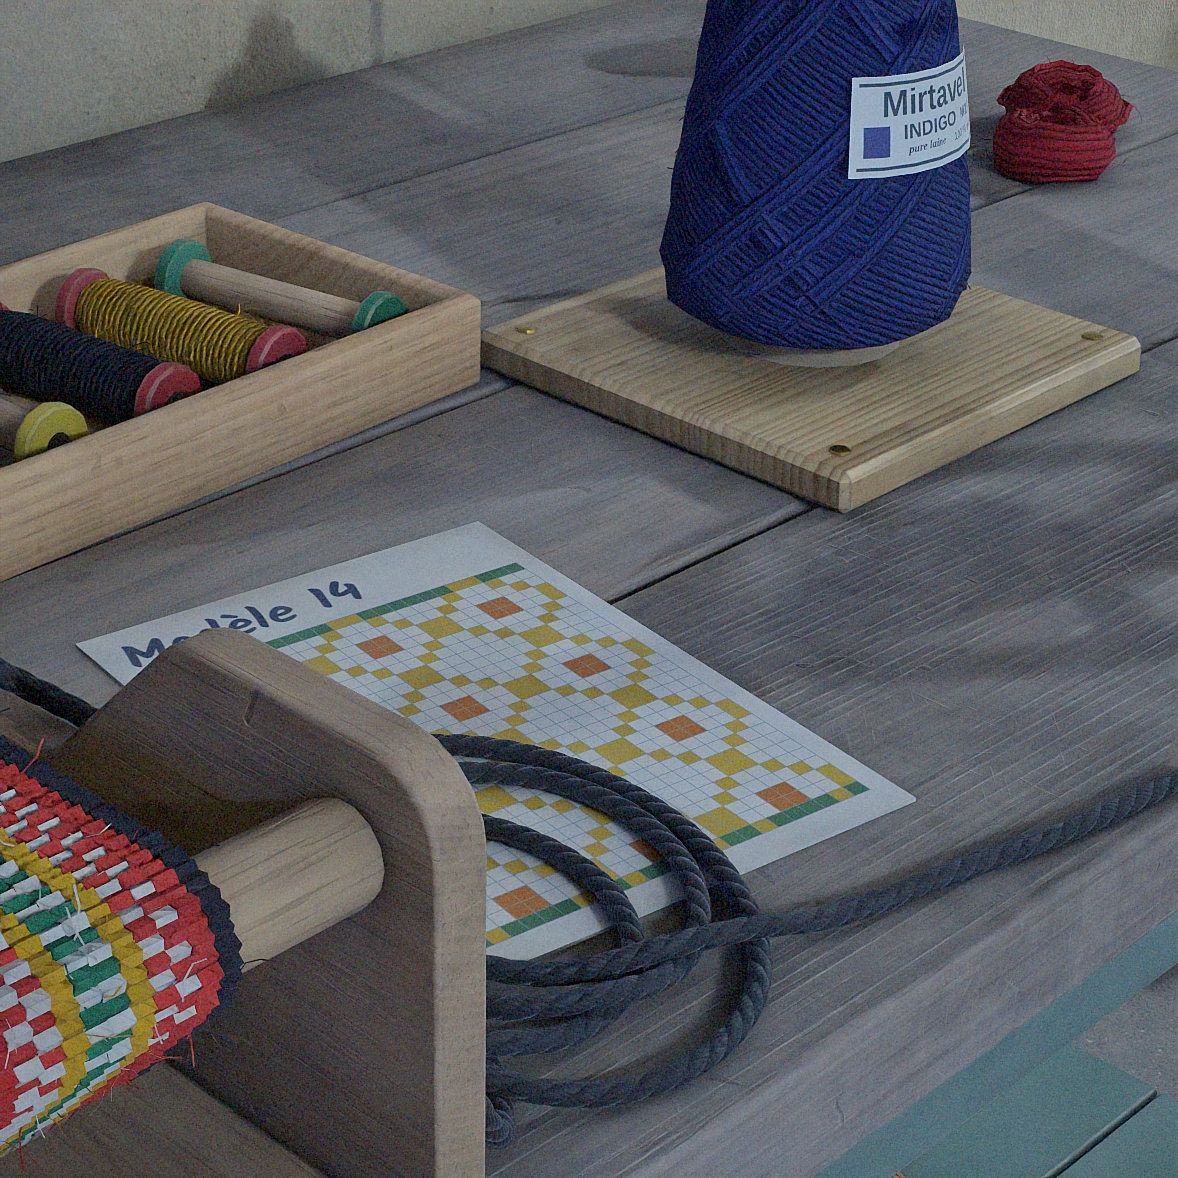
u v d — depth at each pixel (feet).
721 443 3.004
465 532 2.853
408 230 3.698
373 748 1.670
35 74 3.957
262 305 3.229
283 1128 1.894
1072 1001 2.691
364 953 1.746
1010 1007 2.271
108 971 1.536
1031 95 4.097
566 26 4.634
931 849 2.327
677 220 3.138
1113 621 2.712
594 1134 1.973
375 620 2.672
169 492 2.879
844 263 3.020
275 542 2.831
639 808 2.334
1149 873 2.384
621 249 3.649
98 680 2.560
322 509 2.905
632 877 2.271
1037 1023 2.649
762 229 3.026
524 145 4.043
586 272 3.567
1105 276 3.596
